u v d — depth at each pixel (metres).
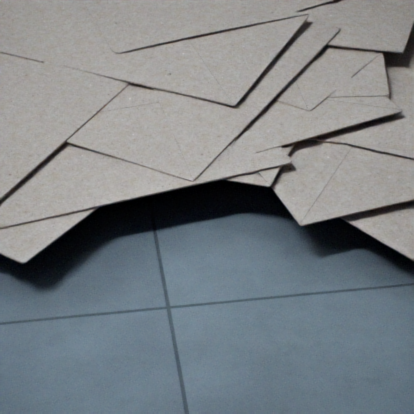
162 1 0.734
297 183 0.597
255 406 0.505
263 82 0.663
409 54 0.716
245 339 0.538
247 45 0.689
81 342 0.536
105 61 0.682
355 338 0.539
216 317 0.549
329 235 0.598
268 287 0.566
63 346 0.534
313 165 0.611
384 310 0.554
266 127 0.632
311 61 0.688
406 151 0.617
